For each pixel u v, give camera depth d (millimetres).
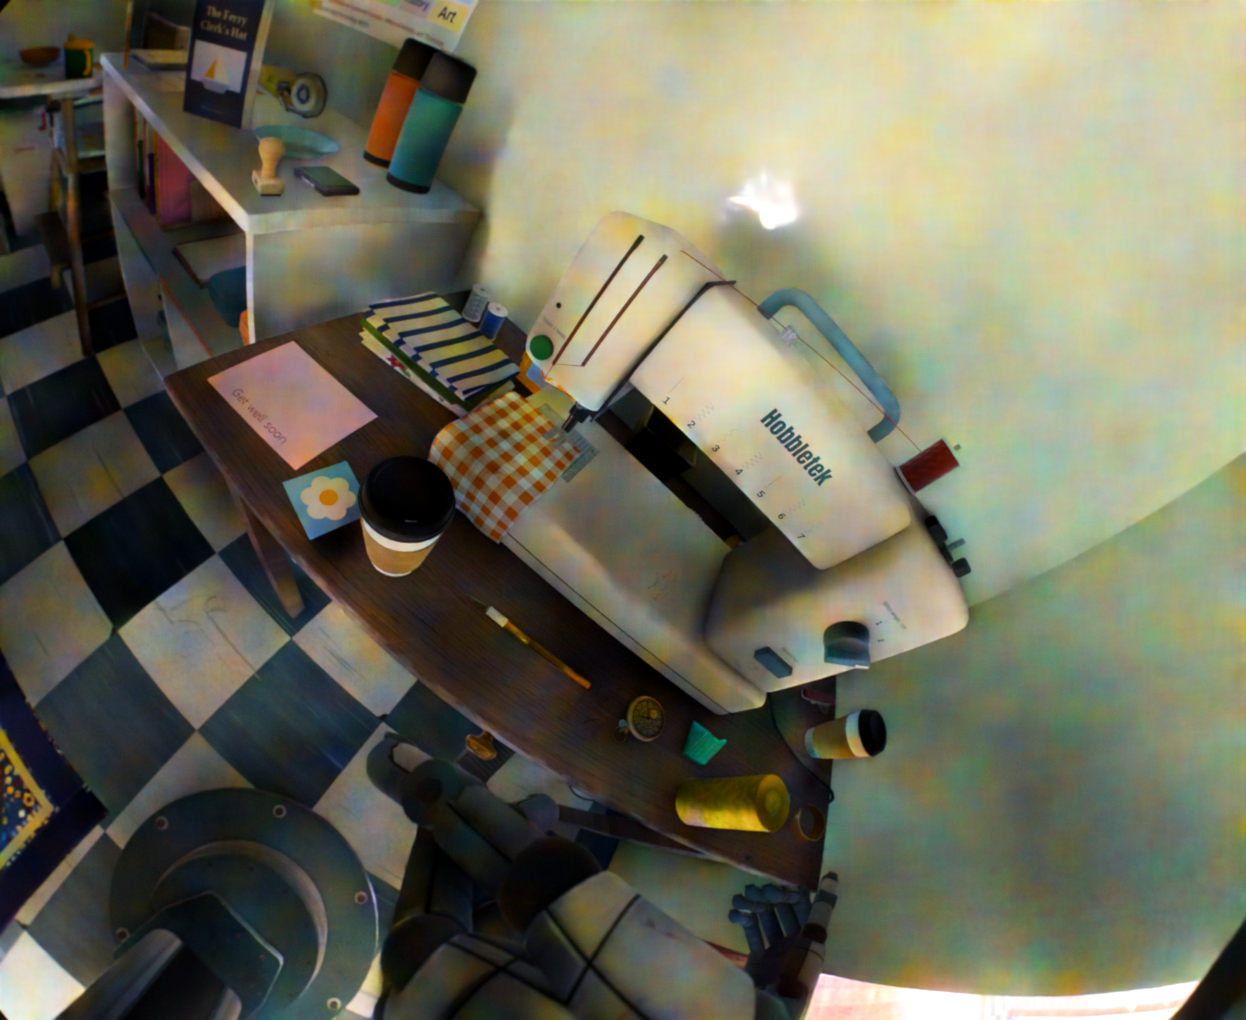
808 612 275
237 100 215
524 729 281
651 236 187
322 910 394
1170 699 195
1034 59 143
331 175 292
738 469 250
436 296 434
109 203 603
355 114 430
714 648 343
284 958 280
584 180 426
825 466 224
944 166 267
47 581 333
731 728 408
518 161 432
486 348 442
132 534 515
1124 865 138
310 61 365
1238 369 165
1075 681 321
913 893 302
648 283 196
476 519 331
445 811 65
